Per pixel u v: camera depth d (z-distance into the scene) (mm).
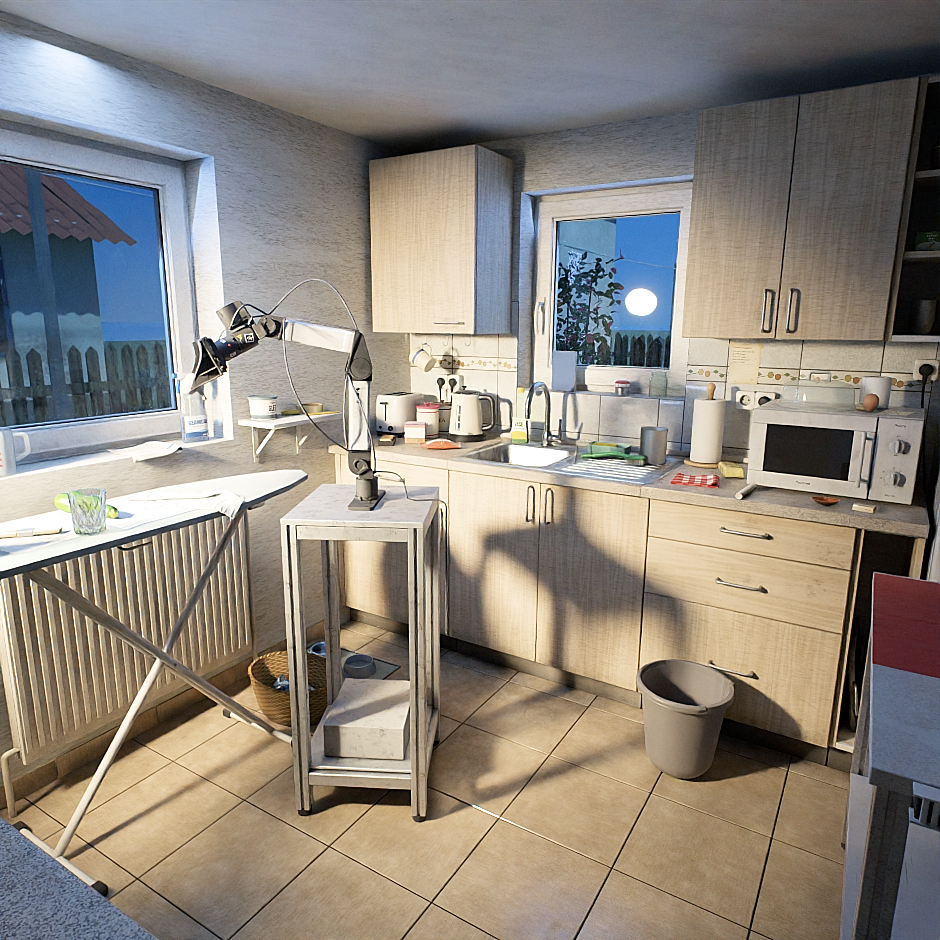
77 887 636
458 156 2647
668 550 2232
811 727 2091
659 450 2537
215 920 1587
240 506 1902
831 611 2002
